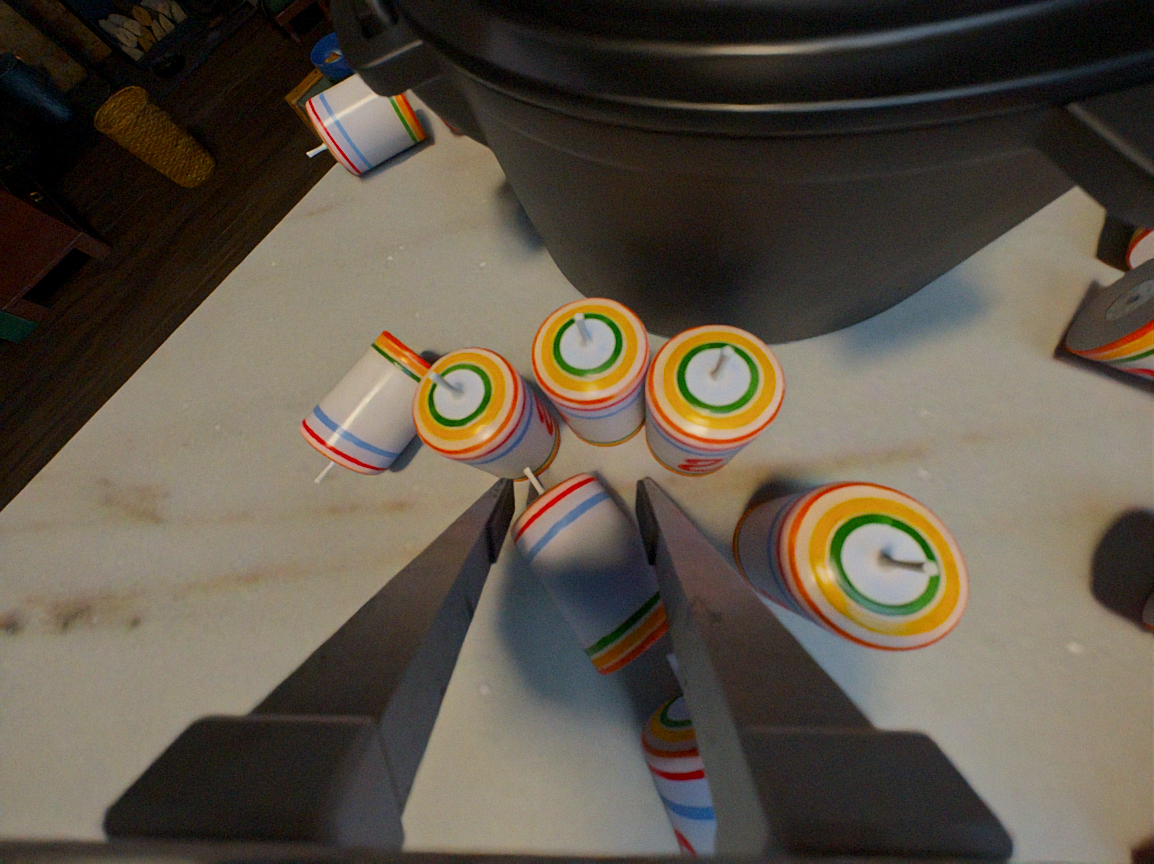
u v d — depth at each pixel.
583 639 0.113
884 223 0.084
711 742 0.060
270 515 0.186
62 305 1.761
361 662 0.061
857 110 0.057
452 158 0.235
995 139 0.061
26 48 2.222
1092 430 0.131
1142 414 0.130
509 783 0.135
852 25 0.057
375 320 0.209
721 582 0.080
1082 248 0.149
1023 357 0.142
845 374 0.153
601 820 0.127
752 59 0.062
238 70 2.076
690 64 0.064
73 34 2.309
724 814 0.052
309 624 0.166
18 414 1.596
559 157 0.092
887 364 0.151
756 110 0.060
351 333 0.210
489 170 0.226
